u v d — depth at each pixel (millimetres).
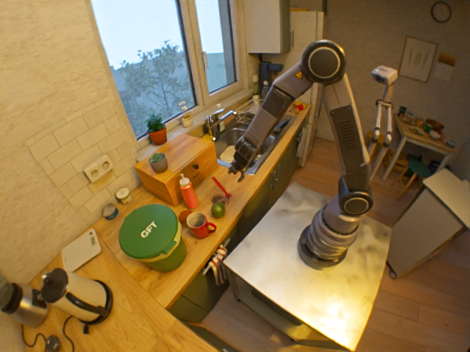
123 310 479
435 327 617
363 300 449
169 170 798
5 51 294
